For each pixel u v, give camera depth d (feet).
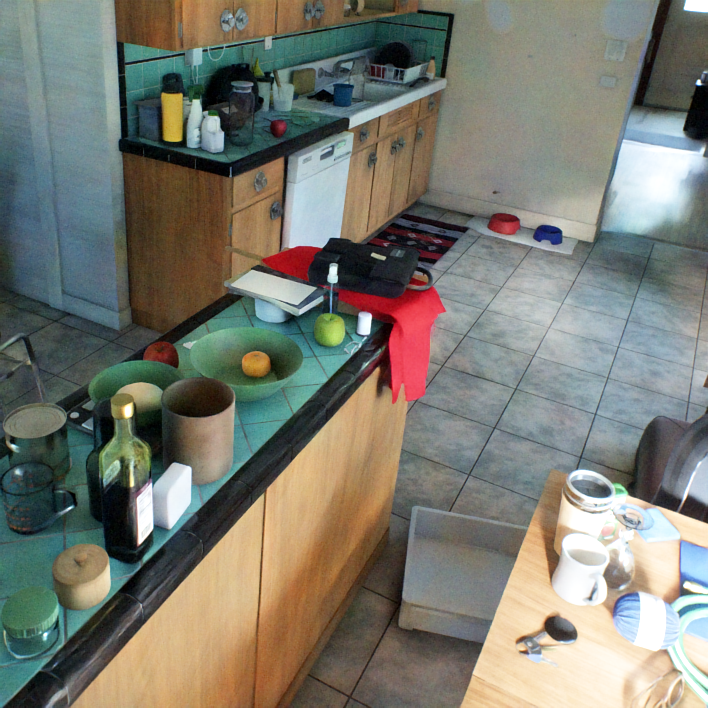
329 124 12.222
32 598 3.311
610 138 15.692
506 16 15.749
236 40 10.745
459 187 17.652
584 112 15.739
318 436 5.219
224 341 5.423
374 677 6.636
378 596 7.428
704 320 13.507
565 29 15.318
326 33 15.118
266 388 4.880
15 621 3.203
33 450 4.108
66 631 3.410
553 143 16.268
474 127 16.948
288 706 6.339
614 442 10.003
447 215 17.564
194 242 10.701
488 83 16.438
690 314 13.689
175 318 11.460
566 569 4.377
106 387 4.739
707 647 4.235
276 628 5.548
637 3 14.559
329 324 5.724
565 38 15.380
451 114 17.084
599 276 14.962
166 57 10.952
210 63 11.940
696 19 29.356
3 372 5.756
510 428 10.113
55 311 12.124
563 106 15.889
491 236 16.537
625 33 14.842
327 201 12.632
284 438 4.730
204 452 4.211
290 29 11.917
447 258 15.243
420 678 6.660
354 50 16.482
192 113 10.344
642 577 4.654
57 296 12.080
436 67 16.814
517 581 4.547
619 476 9.372
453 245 15.901
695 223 18.279
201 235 10.590
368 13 14.917
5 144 11.364
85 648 3.311
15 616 3.225
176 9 9.413
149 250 11.177
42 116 10.729
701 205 19.604
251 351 5.465
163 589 3.693
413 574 7.672
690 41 29.751
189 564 3.872
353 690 6.518
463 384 11.017
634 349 12.350
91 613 3.497
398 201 16.322
